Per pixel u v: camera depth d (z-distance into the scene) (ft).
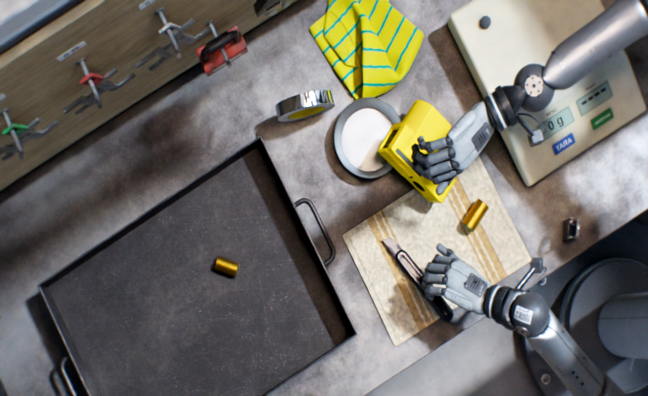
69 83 6.160
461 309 7.540
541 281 10.323
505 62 7.430
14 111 6.025
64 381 7.489
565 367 6.972
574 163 7.625
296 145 7.627
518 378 10.433
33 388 7.484
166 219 7.525
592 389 7.077
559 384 10.277
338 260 7.564
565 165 7.623
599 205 7.602
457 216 7.578
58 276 7.366
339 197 7.599
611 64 7.433
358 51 7.648
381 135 7.625
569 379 7.032
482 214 7.491
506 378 10.432
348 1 7.651
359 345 7.518
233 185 7.545
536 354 10.299
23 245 7.564
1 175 6.966
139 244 7.510
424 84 7.665
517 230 7.585
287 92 7.657
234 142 7.627
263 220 7.527
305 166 7.616
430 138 7.350
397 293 7.534
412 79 7.668
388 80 7.549
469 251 7.559
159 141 7.626
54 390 7.484
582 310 10.027
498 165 7.621
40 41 5.349
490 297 6.935
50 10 3.693
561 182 7.614
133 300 7.479
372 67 7.545
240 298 7.483
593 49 6.087
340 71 7.631
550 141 7.459
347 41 7.642
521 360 10.447
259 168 7.555
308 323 7.471
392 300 7.530
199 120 7.639
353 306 7.539
